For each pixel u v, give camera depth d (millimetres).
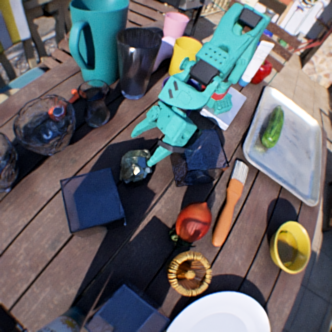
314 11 2385
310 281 1034
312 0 2159
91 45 324
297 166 461
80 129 373
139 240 304
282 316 279
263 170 399
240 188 375
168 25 512
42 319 208
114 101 424
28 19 781
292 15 2663
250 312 265
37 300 220
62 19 978
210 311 262
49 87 405
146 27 621
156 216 329
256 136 471
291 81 2205
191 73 252
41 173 314
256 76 545
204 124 449
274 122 454
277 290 304
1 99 665
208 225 281
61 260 260
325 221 1296
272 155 455
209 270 211
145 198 339
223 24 241
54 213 290
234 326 256
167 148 275
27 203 284
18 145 325
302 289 999
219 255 319
